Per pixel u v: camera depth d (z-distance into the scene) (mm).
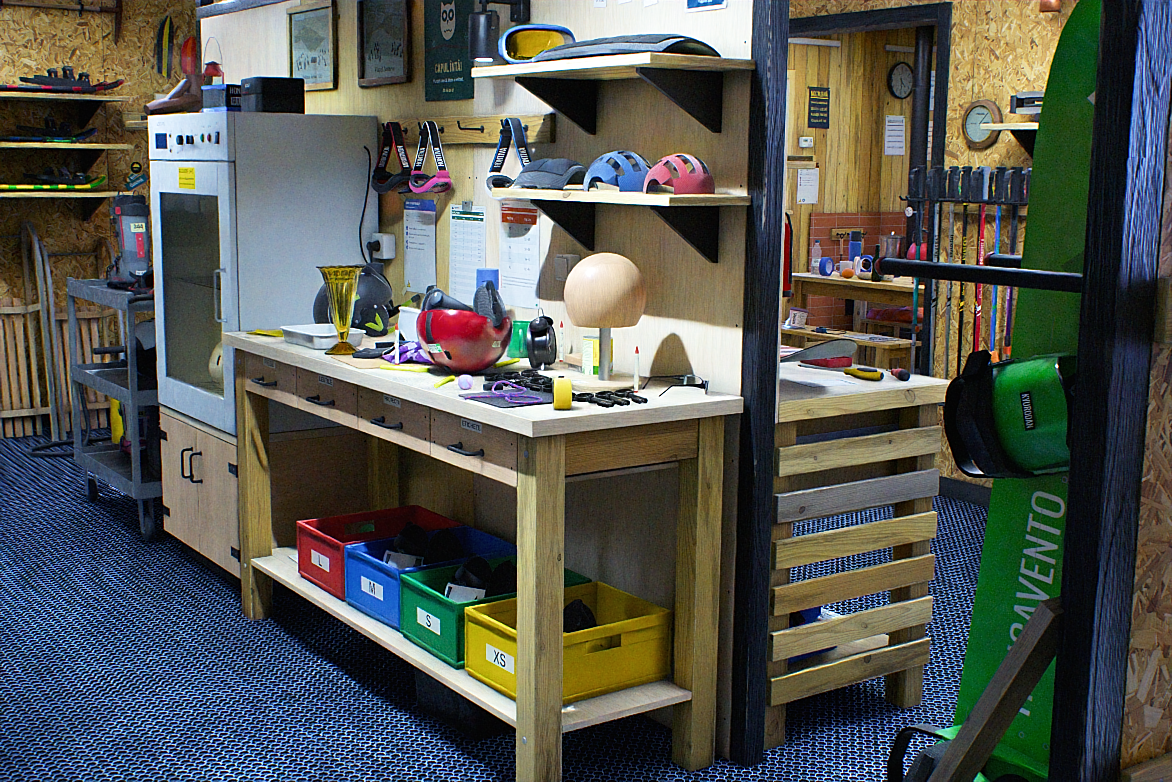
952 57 6007
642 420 3098
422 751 3475
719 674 3440
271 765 3387
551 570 3051
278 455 4603
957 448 1923
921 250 10122
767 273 3208
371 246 4620
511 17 3904
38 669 3990
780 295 3274
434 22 4305
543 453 2996
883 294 8368
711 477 3277
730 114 3240
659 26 3425
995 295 5719
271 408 4569
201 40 5921
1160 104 1478
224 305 4493
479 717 3526
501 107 4040
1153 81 1465
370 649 4191
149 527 5289
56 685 3872
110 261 7401
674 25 3378
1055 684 1585
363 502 4805
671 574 3565
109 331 7699
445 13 4246
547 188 3748
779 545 3402
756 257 3208
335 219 4605
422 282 4504
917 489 3659
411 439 3444
